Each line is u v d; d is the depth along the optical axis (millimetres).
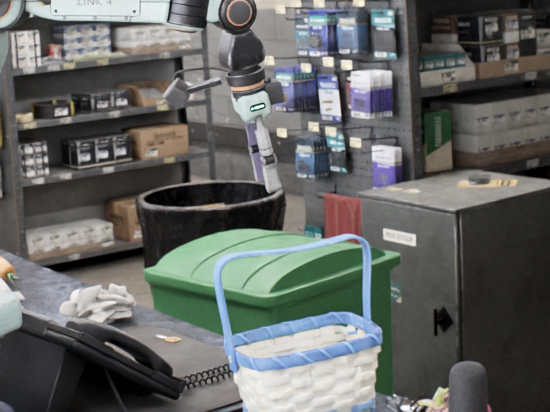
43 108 6583
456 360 3709
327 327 1651
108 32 6846
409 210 3833
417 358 3864
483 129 4408
